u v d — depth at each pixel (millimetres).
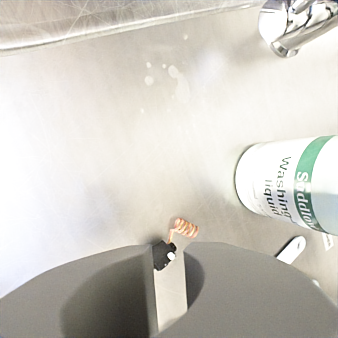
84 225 197
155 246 213
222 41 237
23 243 181
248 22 248
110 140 202
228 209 247
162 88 217
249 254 73
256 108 255
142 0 204
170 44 218
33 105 180
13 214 178
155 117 215
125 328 74
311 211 168
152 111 214
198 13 224
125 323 74
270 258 67
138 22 203
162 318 225
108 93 200
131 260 79
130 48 205
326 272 307
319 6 193
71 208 193
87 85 194
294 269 56
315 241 297
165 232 223
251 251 79
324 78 292
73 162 192
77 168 193
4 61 172
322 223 166
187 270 81
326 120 296
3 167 174
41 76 181
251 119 253
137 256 82
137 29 206
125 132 206
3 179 175
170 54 218
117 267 72
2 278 177
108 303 67
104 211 202
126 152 207
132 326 77
